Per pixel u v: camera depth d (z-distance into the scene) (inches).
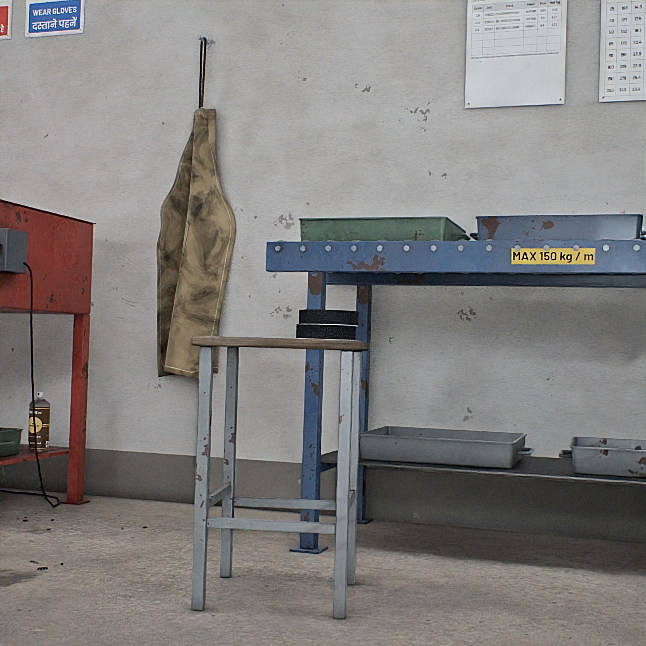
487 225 100.33
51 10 137.84
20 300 113.02
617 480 93.38
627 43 113.83
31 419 123.61
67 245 122.12
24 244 110.20
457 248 97.18
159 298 127.58
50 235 118.52
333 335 78.45
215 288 127.30
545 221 98.55
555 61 116.27
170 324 129.57
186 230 126.71
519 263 95.26
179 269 126.66
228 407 88.65
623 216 96.25
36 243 115.79
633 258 92.08
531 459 109.36
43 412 123.69
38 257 116.24
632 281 111.36
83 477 127.28
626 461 95.40
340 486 76.25
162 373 128.87
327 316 78.16
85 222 126.59
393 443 102.58
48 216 118.03
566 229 97.95
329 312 78.16
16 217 111.93
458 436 112.98
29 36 138.80
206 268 126.73
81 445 126.64
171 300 129.45
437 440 101.14
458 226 108.15
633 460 95.22
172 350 125.53
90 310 127.87
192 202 126.82
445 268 97.48
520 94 117.40
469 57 119.42
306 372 101.56
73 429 126.49
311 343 76.18
